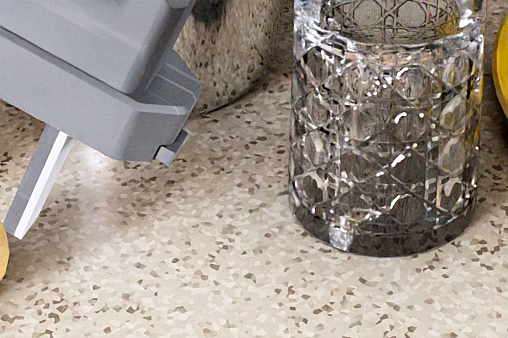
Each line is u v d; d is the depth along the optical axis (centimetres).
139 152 46.8
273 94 65.0
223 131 62.7
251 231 56.9
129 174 60.2
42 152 48.3
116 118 45.7
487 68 66.4
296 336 51.8
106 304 53.5
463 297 53.4
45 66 45.4
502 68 63.6
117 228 57.2
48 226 57.5
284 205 58.2
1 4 45.0
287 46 68.4
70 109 45.9
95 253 56.0
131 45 44.7
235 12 60.4
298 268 55.0
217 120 63.4
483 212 57.5
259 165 60.5
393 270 54.7
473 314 52.6
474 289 53.7
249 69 63.8
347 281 54.3
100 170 60.5
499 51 64.5
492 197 58.3
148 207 58.3
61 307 53.4
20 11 45.0
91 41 44.9
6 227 50.6
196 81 48.8
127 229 57.2
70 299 53.8
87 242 56.6
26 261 55.7
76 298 53.8
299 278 54.5
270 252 55.8
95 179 60.0
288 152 61.3
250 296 53.7
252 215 57.7
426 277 54.3
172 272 54.9
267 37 64.0
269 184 59.4
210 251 55.9
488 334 51.7
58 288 54.3
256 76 64.8
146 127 46.1
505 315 52.5
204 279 54.6
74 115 46.0
